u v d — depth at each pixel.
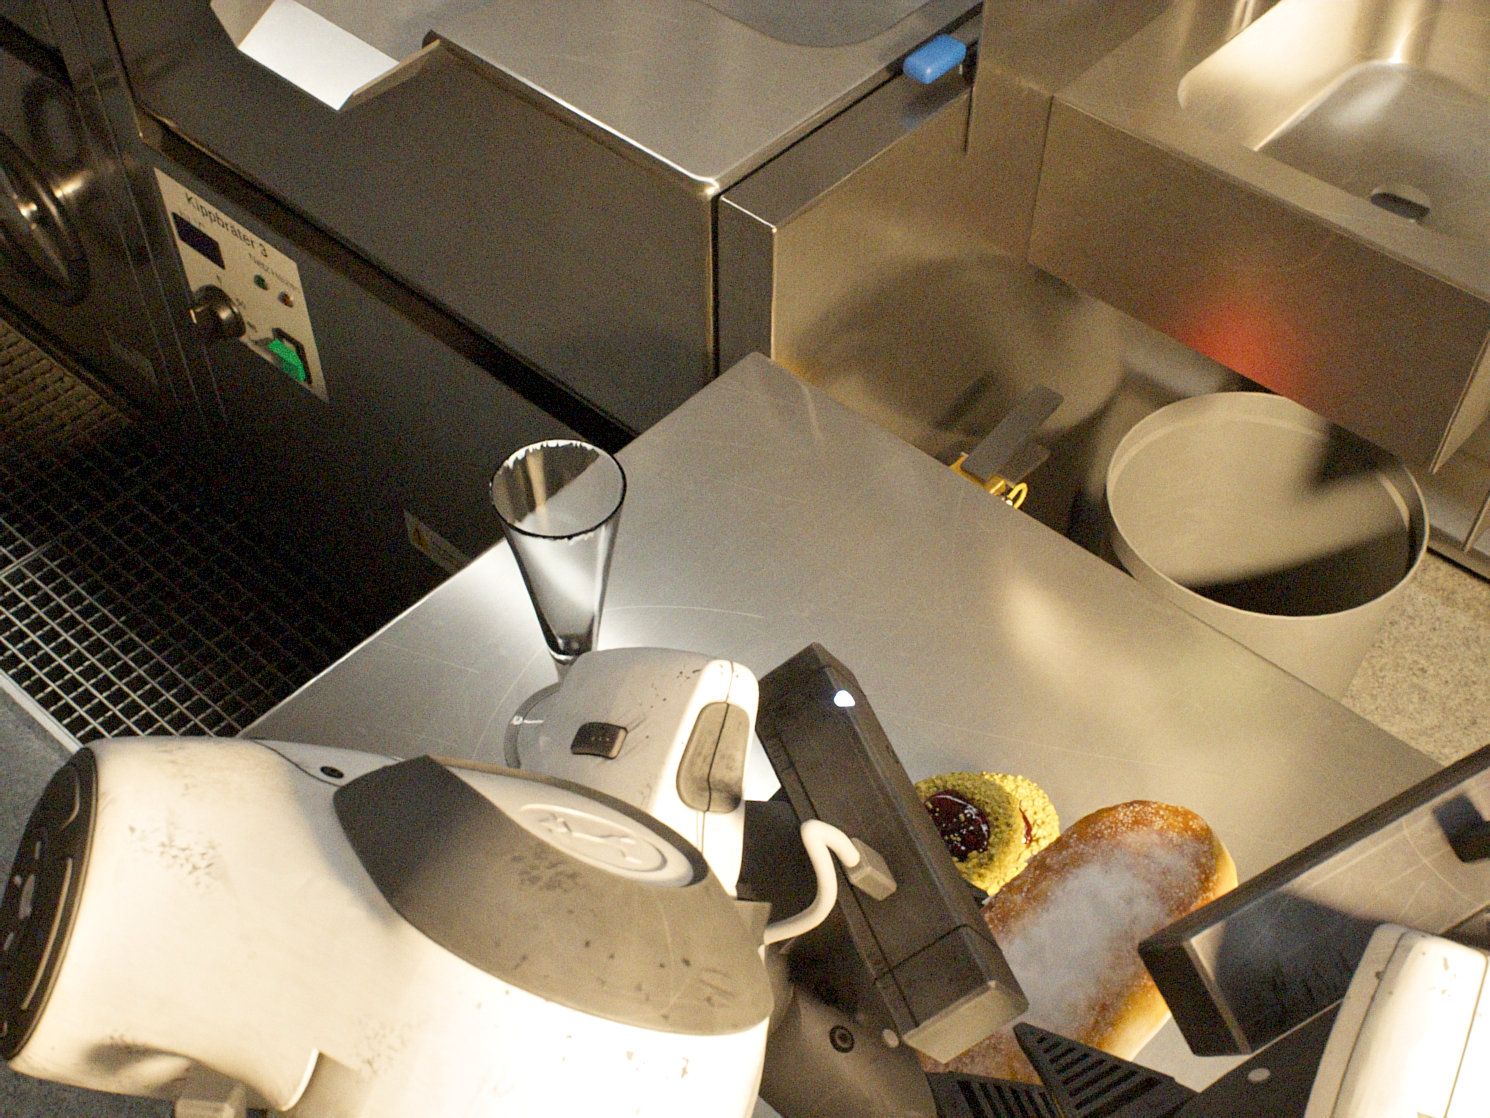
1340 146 1.403
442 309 1.480
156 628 2.025
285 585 2.095
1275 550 1.837
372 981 0.345
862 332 1.219
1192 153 1.196
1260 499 1.802
